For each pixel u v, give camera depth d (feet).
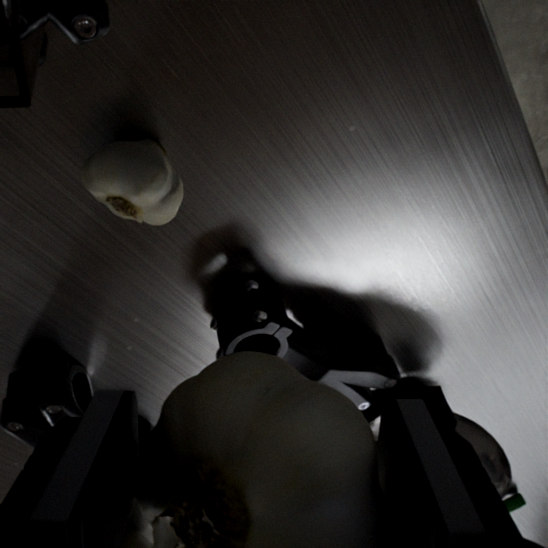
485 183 1.268
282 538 0.302
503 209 1.329
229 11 0.925
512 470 2.233
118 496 0.336
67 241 1.142
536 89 4.626
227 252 1.243
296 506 0.303
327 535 0.298
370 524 0.308
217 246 1.227
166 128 1.031
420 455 0.316
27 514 0.283
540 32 4.310
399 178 1.210
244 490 0.313
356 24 0.981
